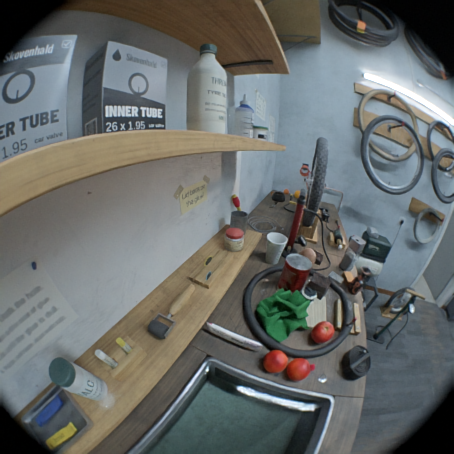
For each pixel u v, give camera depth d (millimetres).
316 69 853
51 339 154
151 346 274
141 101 124
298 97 1087
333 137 1116
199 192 490
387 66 432
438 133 409
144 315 339
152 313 347
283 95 1138
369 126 757
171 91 294
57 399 94
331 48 643
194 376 279
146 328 310
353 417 132
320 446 97
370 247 1106
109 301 286
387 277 1295
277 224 948
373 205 1162
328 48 658
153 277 404
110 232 265
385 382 523
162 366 240
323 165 565
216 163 532
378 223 1191
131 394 177
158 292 404
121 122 115
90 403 130
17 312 101
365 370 210
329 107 999
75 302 211
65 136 74
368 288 1470
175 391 249
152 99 134
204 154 459
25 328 109
